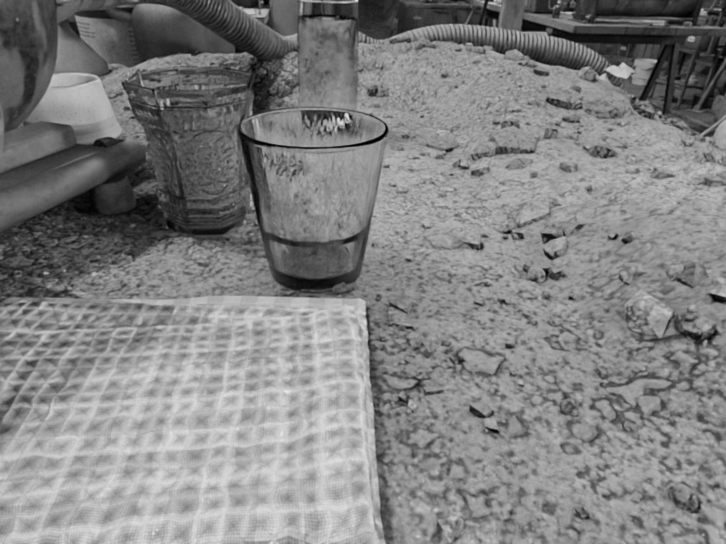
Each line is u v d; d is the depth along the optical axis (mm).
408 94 748
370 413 230
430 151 575
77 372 232
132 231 388
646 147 553
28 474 186
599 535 193
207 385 226
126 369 235
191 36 992
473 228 411
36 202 341
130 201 417
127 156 413
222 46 1030
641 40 3107
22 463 189
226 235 388
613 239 355
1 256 353
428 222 417
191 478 184
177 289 324
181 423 208
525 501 204
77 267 343
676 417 240
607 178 441
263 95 737
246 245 376
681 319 272
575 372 268
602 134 575
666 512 201
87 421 208
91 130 510
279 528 167
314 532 167
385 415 240
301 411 213
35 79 362
